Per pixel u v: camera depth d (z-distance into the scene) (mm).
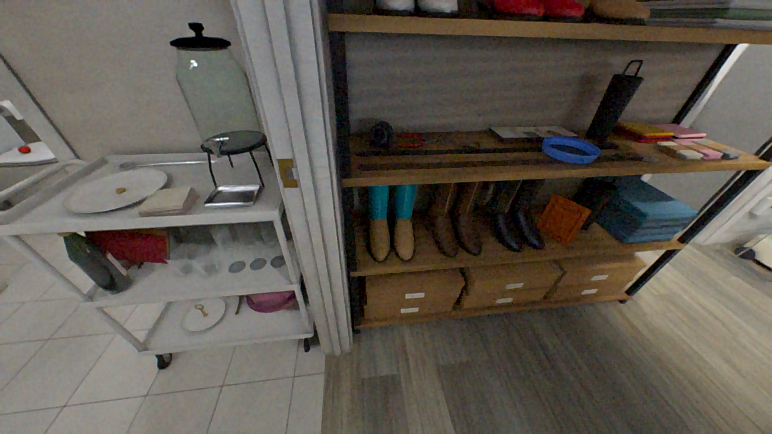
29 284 1474
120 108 893
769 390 1151
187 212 739
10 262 1594
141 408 1031
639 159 901
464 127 1087
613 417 1054
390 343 1267
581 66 997
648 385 1153
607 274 1318
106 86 849
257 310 1139
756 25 684
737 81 1714
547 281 1290
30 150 1830
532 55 949
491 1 684
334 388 1107
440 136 1040
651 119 1182
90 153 969
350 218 840
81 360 1165
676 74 1066
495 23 559
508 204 1140
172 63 835
